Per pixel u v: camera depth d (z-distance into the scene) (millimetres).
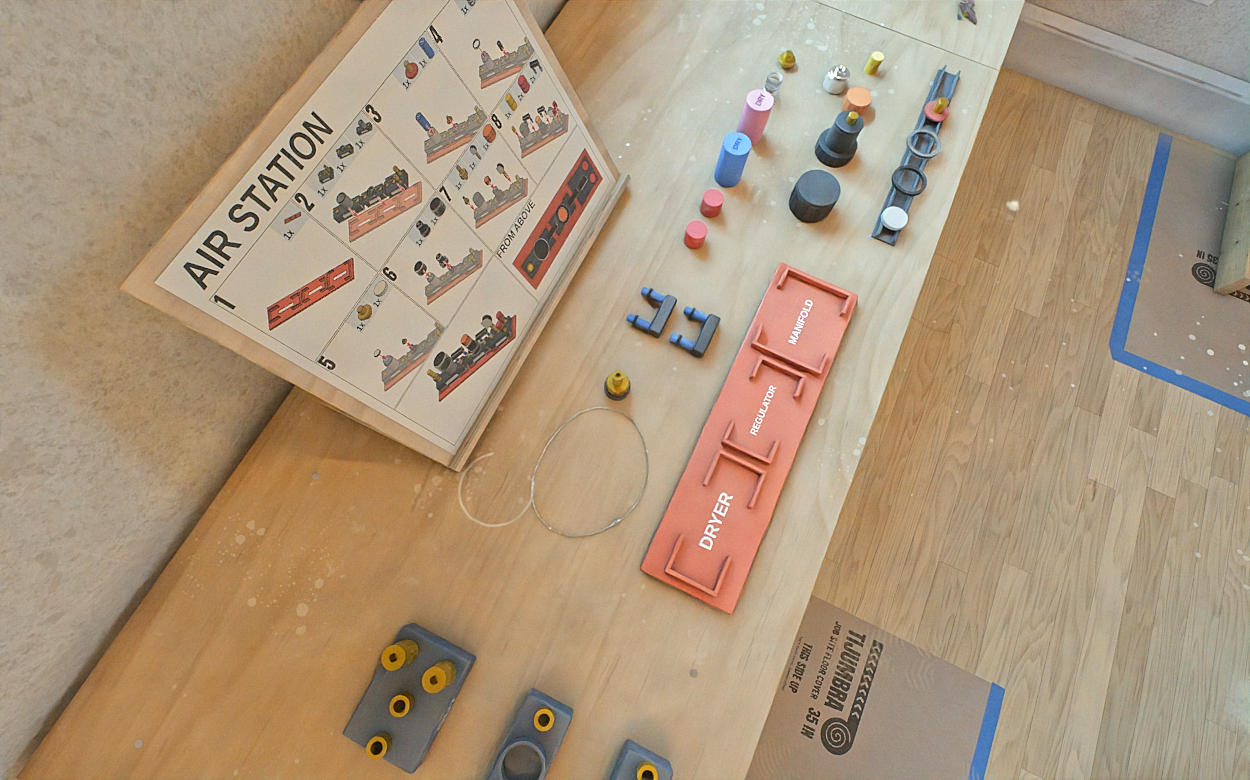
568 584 568
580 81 761
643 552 579
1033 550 1445
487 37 510
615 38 786
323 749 518
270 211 402
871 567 1419
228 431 578
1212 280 1704
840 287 667
